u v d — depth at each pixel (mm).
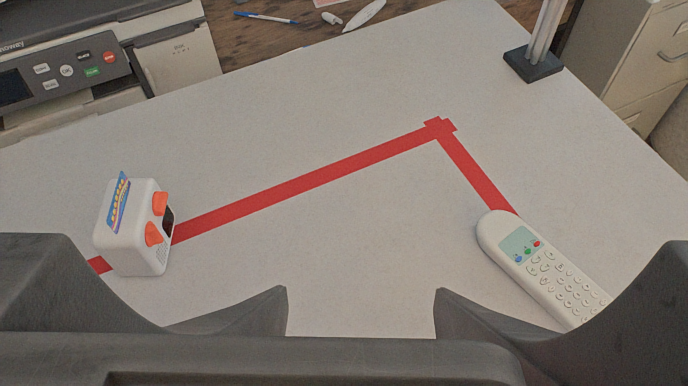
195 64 811
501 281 524
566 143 624
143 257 490
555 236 552
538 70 680
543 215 568
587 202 576
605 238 550
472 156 616
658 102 1425
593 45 1185
